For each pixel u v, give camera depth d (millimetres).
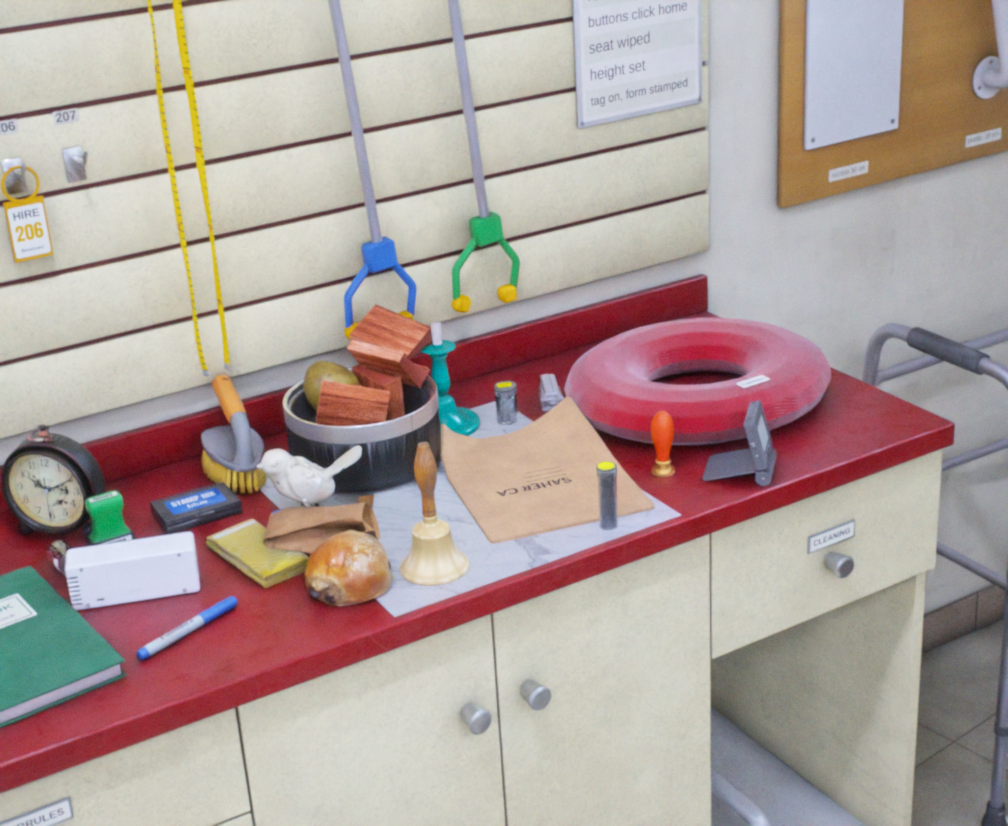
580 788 2014
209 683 1662
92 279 2003
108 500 1907
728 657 2746
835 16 2485
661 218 2442
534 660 1901
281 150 2084
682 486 2006
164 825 1702
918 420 2142
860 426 2135
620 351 2244
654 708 2036
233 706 1673
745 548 2027
